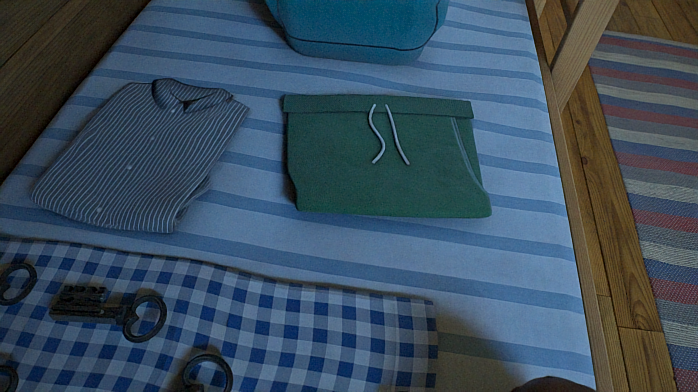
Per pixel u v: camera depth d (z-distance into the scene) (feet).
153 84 2.387
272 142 2.200
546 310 1.714
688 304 3.188
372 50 2.522
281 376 1.501
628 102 4.605
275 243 1.854
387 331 1.614
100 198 1.877
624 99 4.632
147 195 1.869
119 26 3.009
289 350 1.557
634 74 4.922
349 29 2.389
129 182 1.936
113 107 2.224
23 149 2.331
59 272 1.695
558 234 1.941
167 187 1.907
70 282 1.673
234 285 1.697
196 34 2.751
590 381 1.557
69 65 2.585
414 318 1.646
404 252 1.852
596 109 4.527
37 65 2.336
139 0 3.192
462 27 2.921
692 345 2.993
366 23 2.353
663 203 3.775
